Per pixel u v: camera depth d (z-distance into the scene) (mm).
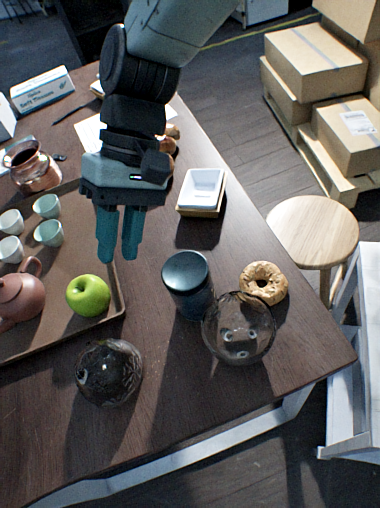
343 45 1603
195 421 462
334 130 1461
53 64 3488
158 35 259
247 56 2695
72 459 457
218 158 797
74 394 516
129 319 578
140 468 1046
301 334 507
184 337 539
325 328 506
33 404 516
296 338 505
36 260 635
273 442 1049
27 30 4508
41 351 572
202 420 461
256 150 1935
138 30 265
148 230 698
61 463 456
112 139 334
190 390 488
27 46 4089
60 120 1061
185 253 498
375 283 615
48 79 1134
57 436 480
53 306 620
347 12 1443
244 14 2928
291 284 561
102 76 325
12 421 505
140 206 394
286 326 519
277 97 1882
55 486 439
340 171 1507
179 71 326
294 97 1661
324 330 504
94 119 1023
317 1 1673
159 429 464
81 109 1084
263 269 559
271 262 594
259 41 2848
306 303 536
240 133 2062
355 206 1557
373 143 1366
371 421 483
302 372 474
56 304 622
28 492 442
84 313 558
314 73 1485
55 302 625
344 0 1451
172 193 753
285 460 1011
